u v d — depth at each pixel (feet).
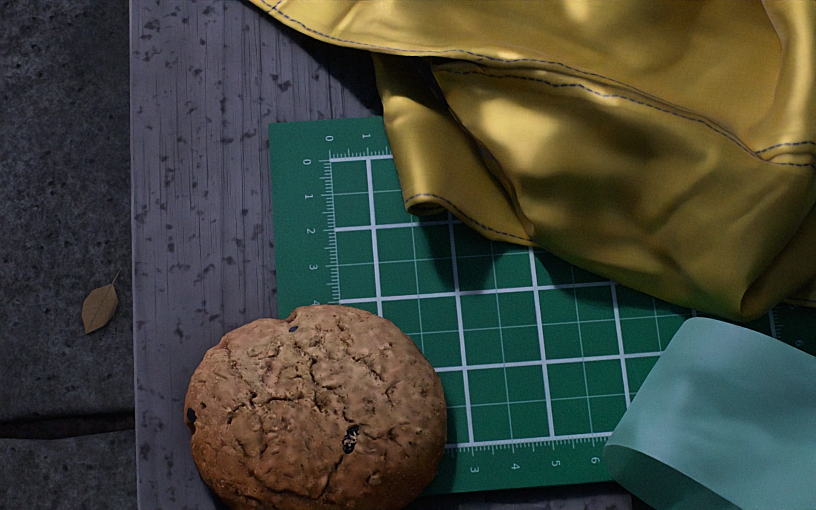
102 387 4.628
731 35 1.816
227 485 1.607
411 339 1.703
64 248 4.786
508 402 1.679
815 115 1.667
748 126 1.736
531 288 1.727
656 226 1.685
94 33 5.067
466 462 1.654
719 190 1.636
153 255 1.745
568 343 1.705
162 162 1.787
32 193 4.852
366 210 1.758
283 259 1.735
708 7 1.825
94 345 4.673
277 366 1.632
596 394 1.684
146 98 1.817
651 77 1.782
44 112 4.959
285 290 1.721
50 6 5.102
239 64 1.835
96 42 5.055
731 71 1.795
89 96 4.982
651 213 1.684
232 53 1.840
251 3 1.865
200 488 1.650
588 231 1.703
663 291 1.714
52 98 4.977
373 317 1.684
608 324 1.714
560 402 1.680
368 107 1.816
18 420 4.617
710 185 1.638
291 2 1.853
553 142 1.696
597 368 1.695
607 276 1.712
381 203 1.761
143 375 1.694
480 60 1.710
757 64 1.800
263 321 1.676
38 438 4.608
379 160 1.781
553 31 1.801
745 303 1.659
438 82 1.741
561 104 1.693
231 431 1.613
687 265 1.664
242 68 1.833
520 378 1.689
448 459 1.655
